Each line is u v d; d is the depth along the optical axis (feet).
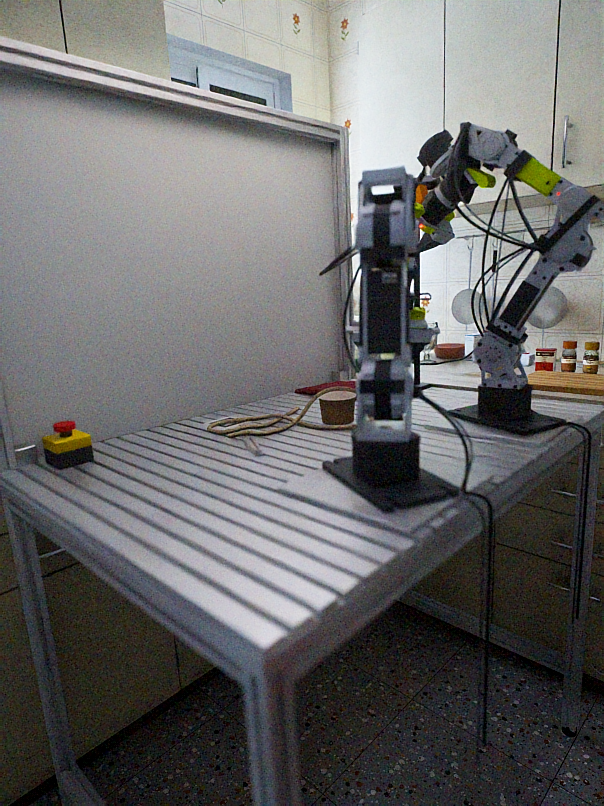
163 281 4.041
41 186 3.343
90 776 4.510
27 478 3.123
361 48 6.205
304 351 5.260
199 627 1.776
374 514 2.310
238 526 2.393
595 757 4.423
